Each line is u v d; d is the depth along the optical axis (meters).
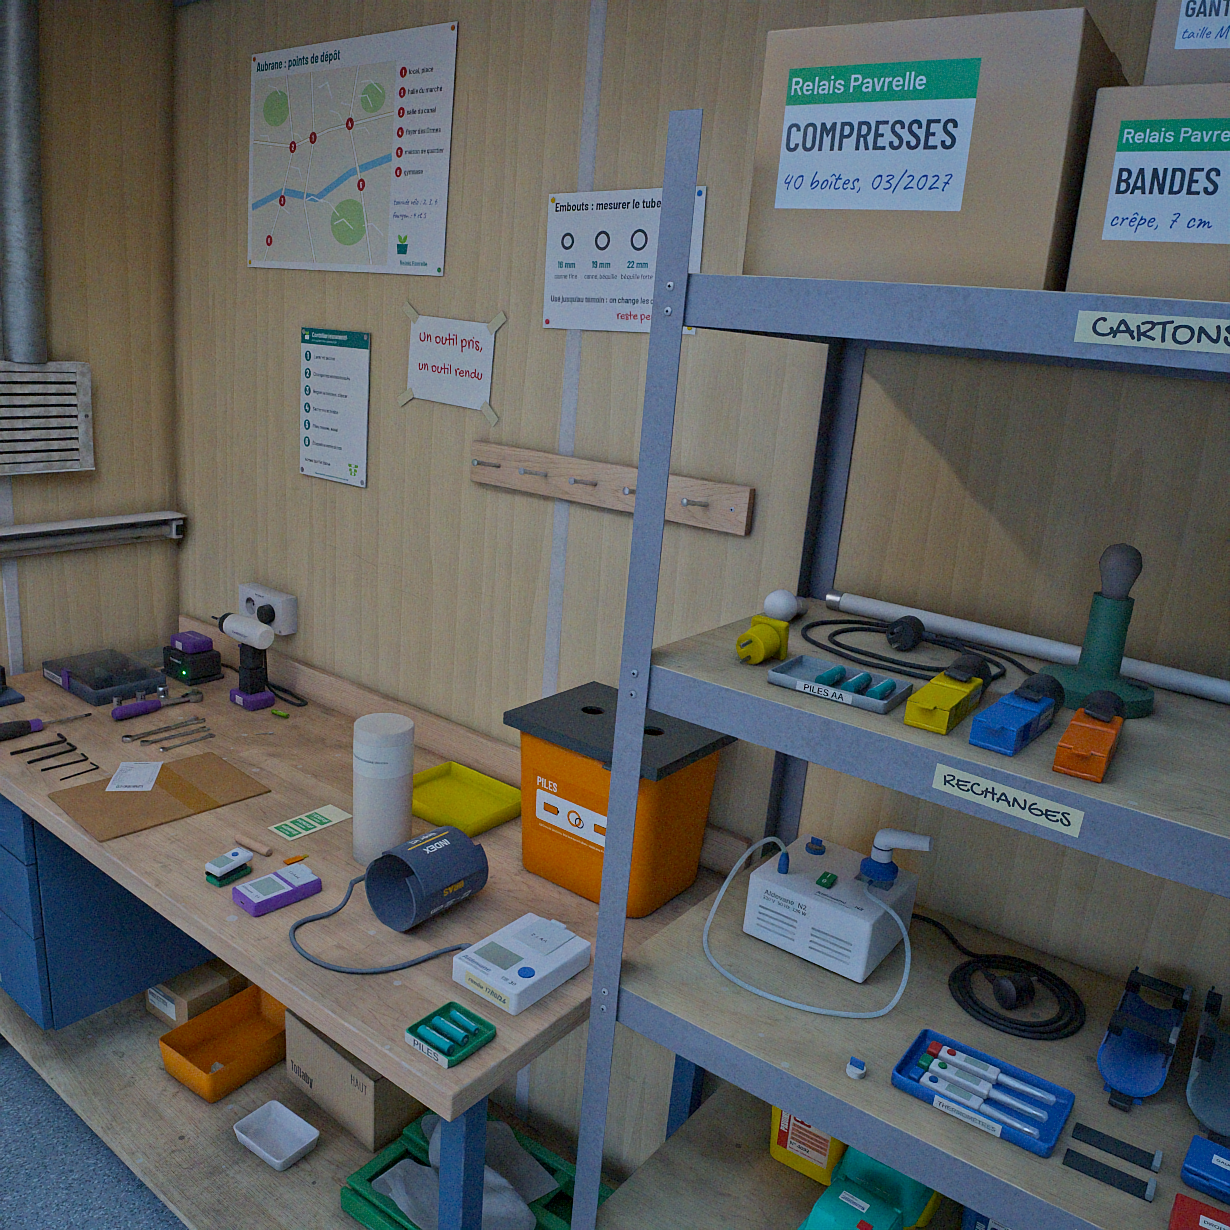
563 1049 1.909
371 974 1.272
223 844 1.549
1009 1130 0.974
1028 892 1.326
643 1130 1.819
